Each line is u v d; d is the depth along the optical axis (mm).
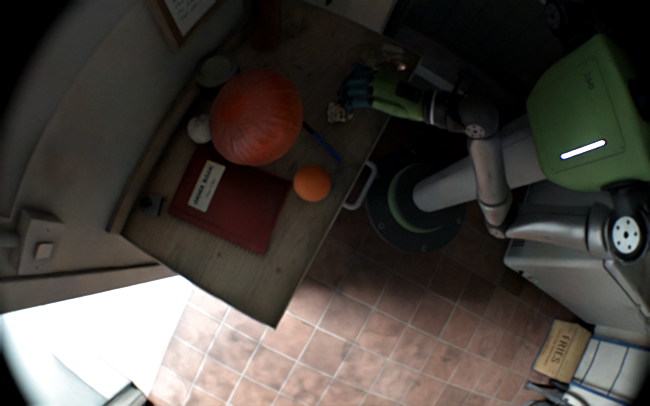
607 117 345
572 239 485
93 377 1149
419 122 1653
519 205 652
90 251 504
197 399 1426
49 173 305
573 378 1568
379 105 479
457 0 1056
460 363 1599
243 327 1486
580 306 1458
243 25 587
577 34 360
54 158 304
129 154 506
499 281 1655
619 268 810
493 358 1625
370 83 483
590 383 1380
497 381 1621
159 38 389
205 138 575
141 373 1397
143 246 580
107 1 147
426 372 1573
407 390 1556
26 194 268
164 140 581
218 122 490
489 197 594
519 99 1440
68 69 157
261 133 469
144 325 1423
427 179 1331
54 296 391
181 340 1445
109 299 1405
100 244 535
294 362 1502
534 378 1657
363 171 1600
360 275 1567
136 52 360
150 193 588
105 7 150
